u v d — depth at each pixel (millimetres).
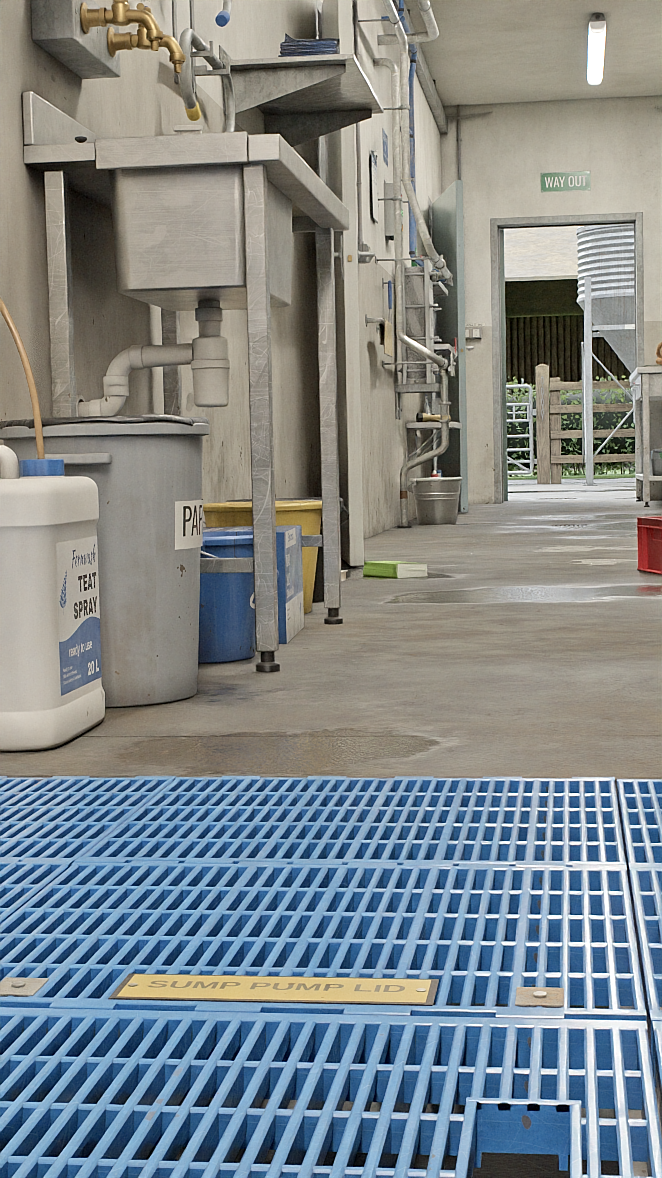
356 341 5627
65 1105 993
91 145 2931
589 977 1207
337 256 5662
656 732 2249
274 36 5515
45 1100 997
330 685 2787
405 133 7962
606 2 9884
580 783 1914
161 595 2592
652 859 1554
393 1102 985
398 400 9336
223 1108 982
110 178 3007
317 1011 1156
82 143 2933
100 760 2132
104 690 2575
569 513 10446
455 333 10759
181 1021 1136
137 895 1467
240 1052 1071
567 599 4320
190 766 2076
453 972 1228
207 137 2904
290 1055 1066
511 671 2914
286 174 3032
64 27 2993
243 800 1862
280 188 3187
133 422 2530
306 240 6136
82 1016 1149
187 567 2633
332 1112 972
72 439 2532
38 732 2201
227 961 1268
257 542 2968
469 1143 921
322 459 3788
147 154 2920
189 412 4214
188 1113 977
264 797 1886
